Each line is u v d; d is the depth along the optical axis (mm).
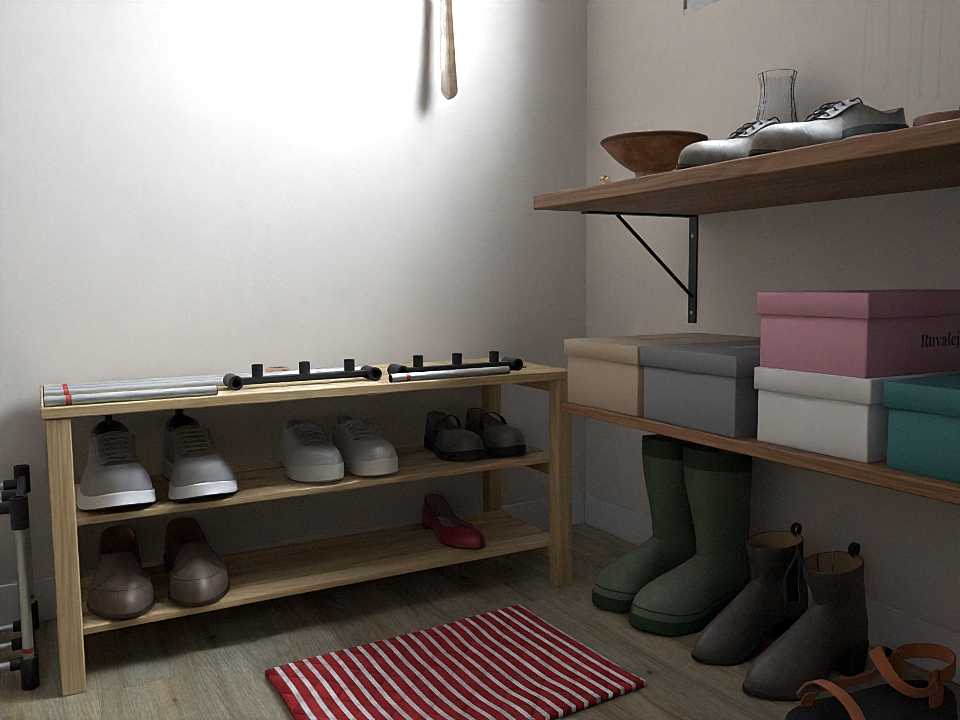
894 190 1289
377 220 1823
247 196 1684
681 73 1759
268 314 1724
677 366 1314
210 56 1628
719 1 1652
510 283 1999
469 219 1931
